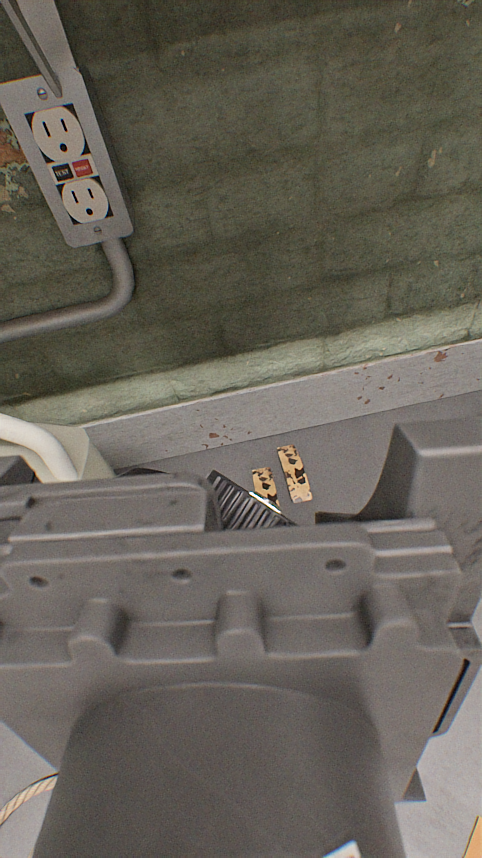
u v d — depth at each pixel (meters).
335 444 0.530
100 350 0.445
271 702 0.051
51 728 0.062
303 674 0.051
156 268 0.384
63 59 0.251
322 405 0.525
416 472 0.062
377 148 0.336
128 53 0.265
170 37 0.260
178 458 0.553
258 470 0.512
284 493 0.489
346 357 0.515
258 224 0.368
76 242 0.308
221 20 0.258
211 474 0.179
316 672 0.051
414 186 0.367
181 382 0.500
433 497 0.064
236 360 0.489
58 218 0.292
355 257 0.408
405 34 0.282
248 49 0.274
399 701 0.055
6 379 0.450
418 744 0.065
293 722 0.050
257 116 0.304
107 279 0.384
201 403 0.484
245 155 0.324
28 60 0.258
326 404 0.525
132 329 0.433
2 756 0.342
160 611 0.052
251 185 0.342
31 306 0.390
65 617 0.054
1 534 0.064
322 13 0.264
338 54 0.284
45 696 0.056
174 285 0.400
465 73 0.302
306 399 0.511
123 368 0.470
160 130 0.300
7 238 0.339
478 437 0.061
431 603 0.051
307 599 0.051
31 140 0.254
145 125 0.297
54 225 0.338
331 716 0.053
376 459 0.503
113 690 0.054
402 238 0.400
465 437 0.061
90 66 0.266
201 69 0.280
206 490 0.059
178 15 0.253
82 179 0.275
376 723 0.060
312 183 0.350
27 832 0.304
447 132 0.334
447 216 0.390
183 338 0.451
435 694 0.054
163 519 0.053
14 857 0.295
